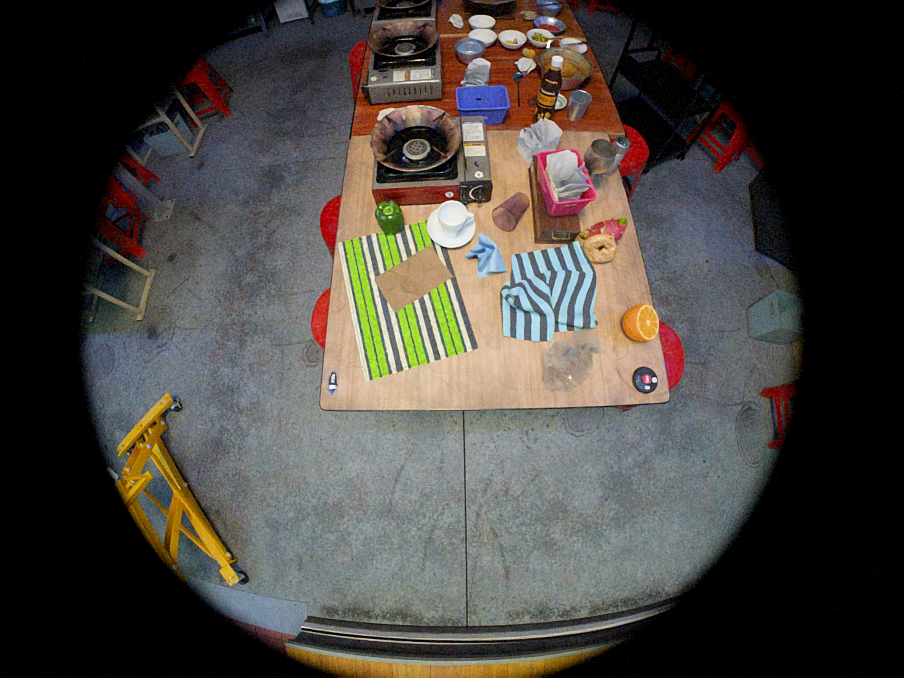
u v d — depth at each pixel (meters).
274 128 2.166
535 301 0.834
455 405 0.813
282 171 2.032
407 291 0.900
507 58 1.238
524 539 1.360
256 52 2.526
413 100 1.154
